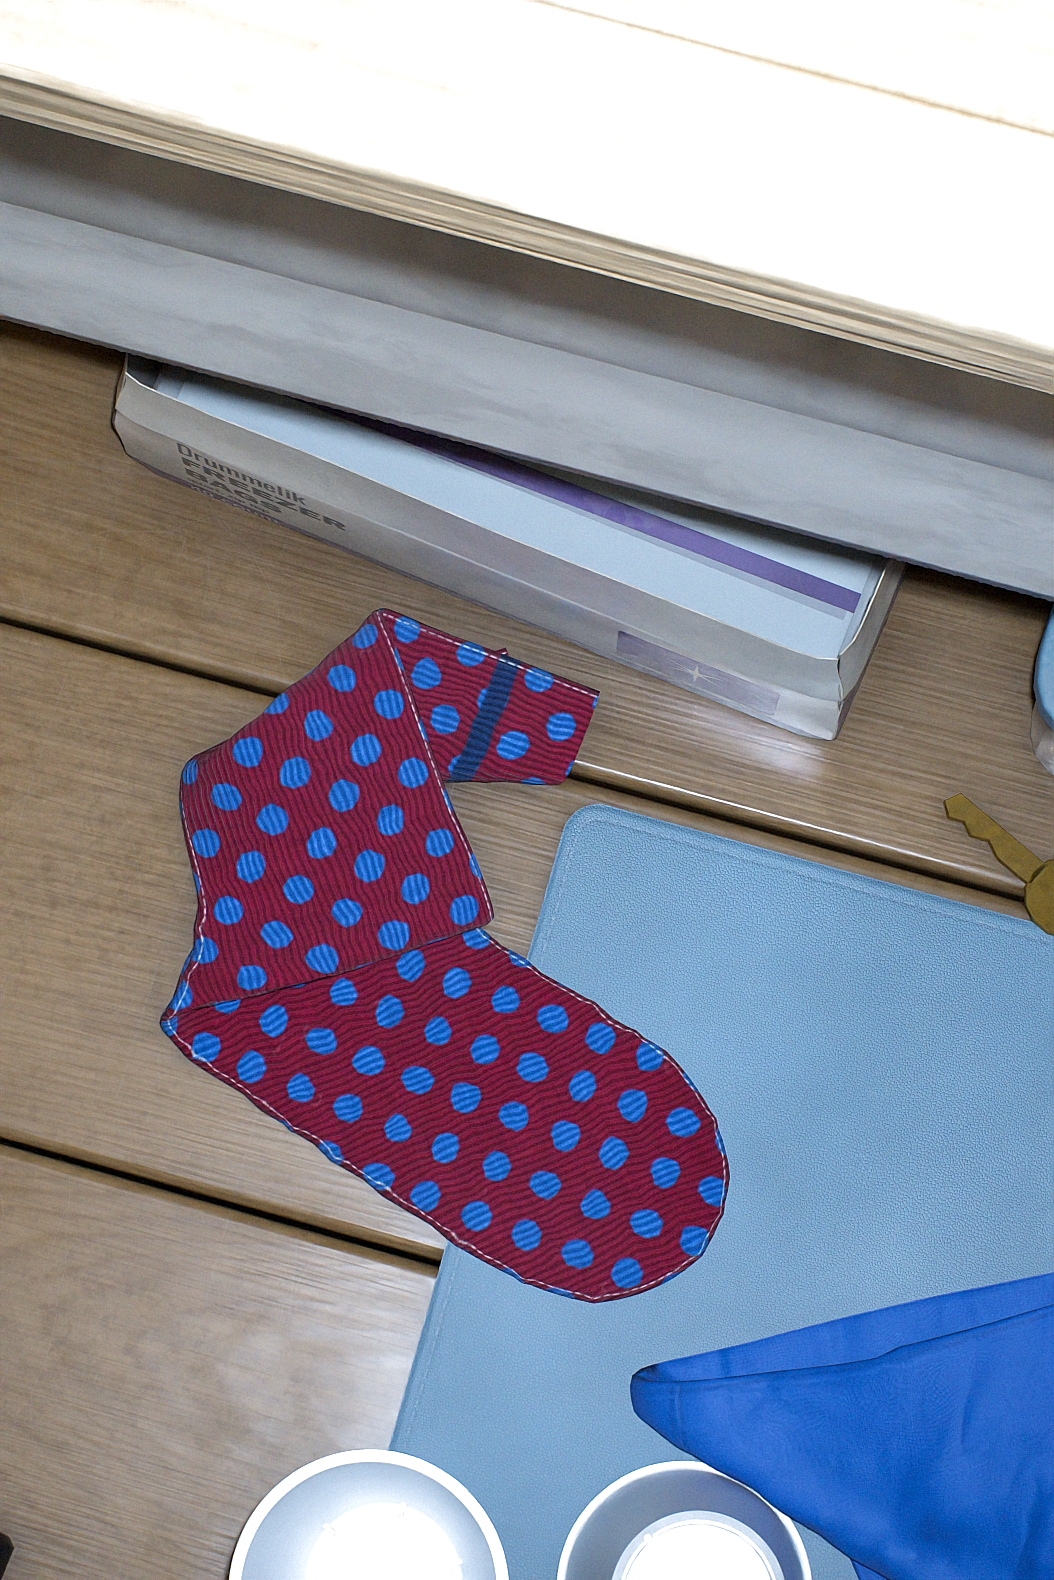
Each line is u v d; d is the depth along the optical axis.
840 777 1.032
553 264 0.701
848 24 0.418
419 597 1.043
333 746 1.015
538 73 0.417
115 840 1.030
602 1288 0.998
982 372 0.425
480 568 0.995
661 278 0.425
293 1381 1.000
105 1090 1.016
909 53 0.417
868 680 1.038
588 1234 1.001
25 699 1.038
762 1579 0.898
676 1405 0.979
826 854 1.029
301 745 1.013
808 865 1.023
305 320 0.759
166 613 1.042
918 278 0.412
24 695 1.038
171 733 1.036
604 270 0.427
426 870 1.015
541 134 0.415
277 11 0.418
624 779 1.033
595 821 1.026
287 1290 1.005
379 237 0.707
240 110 0.416
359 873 1.014
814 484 0.771
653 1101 1.008
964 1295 0.997
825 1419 0.980
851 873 1.023
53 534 1.047
